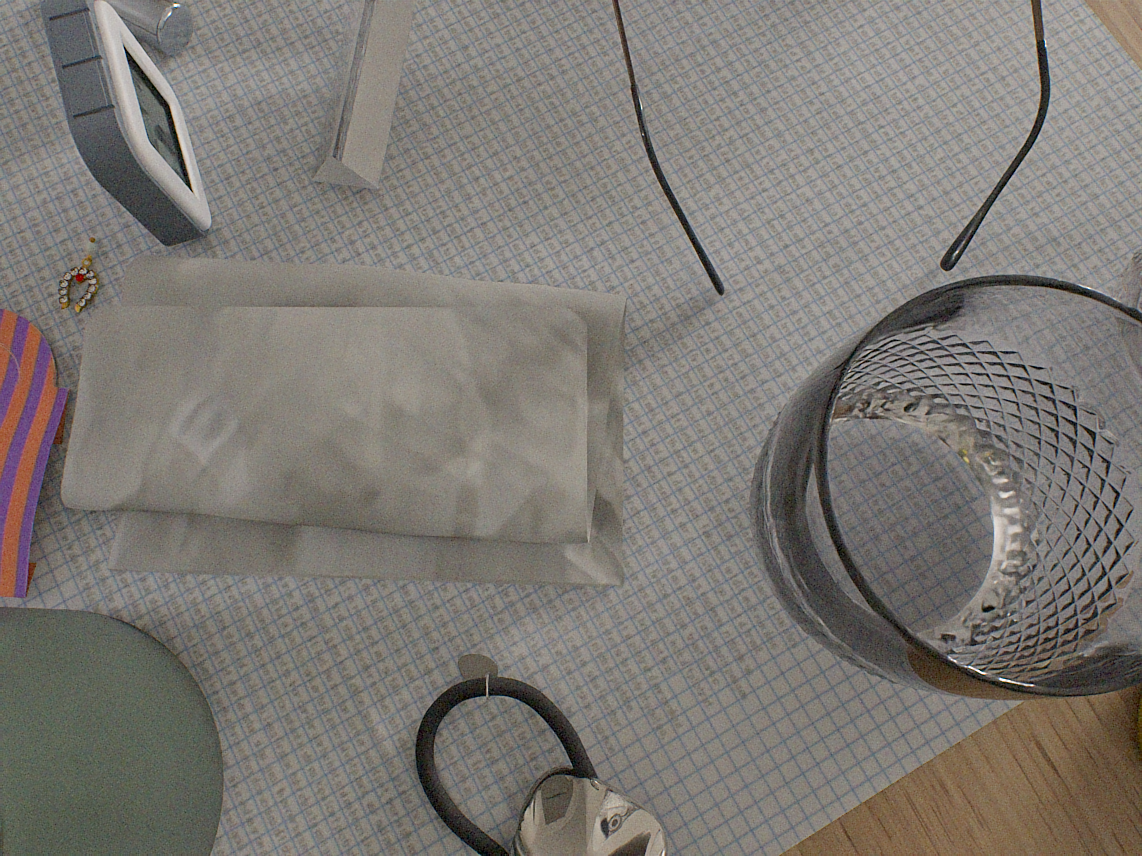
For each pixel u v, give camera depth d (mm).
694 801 245
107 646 219
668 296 279
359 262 282
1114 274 280
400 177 289
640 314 278
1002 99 295
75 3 236
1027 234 284
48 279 281
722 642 254
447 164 290
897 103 295
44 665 187
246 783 246
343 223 285
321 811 244
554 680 252
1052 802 245
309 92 296
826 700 251
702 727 249
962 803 245
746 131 293
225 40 301
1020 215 285
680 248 283
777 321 277
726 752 248
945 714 250
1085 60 298
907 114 294
